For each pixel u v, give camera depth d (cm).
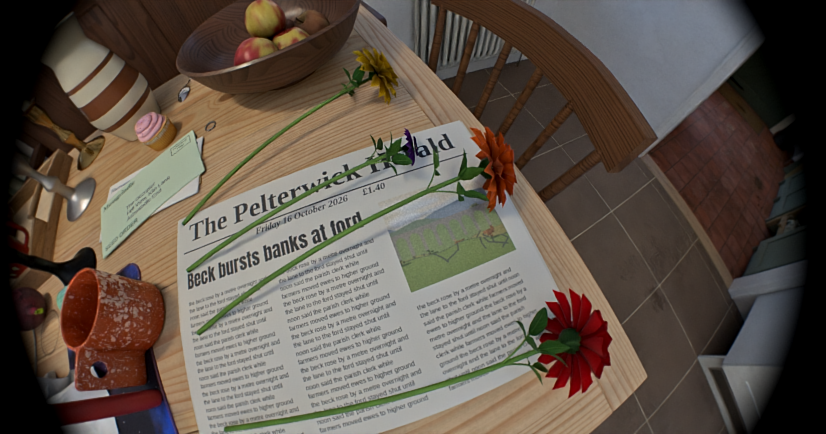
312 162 29.2
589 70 21.6
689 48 69.7
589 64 21.3
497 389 19.6
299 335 21.3
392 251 24.2
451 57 119.1
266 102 34.2
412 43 113.9
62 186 24.7
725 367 59.8
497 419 18.5
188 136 31.5
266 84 27.4
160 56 60.0
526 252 24.0
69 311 14.5
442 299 22.4
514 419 18.4
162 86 39.8
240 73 23.6
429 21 105.9
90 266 23.3
